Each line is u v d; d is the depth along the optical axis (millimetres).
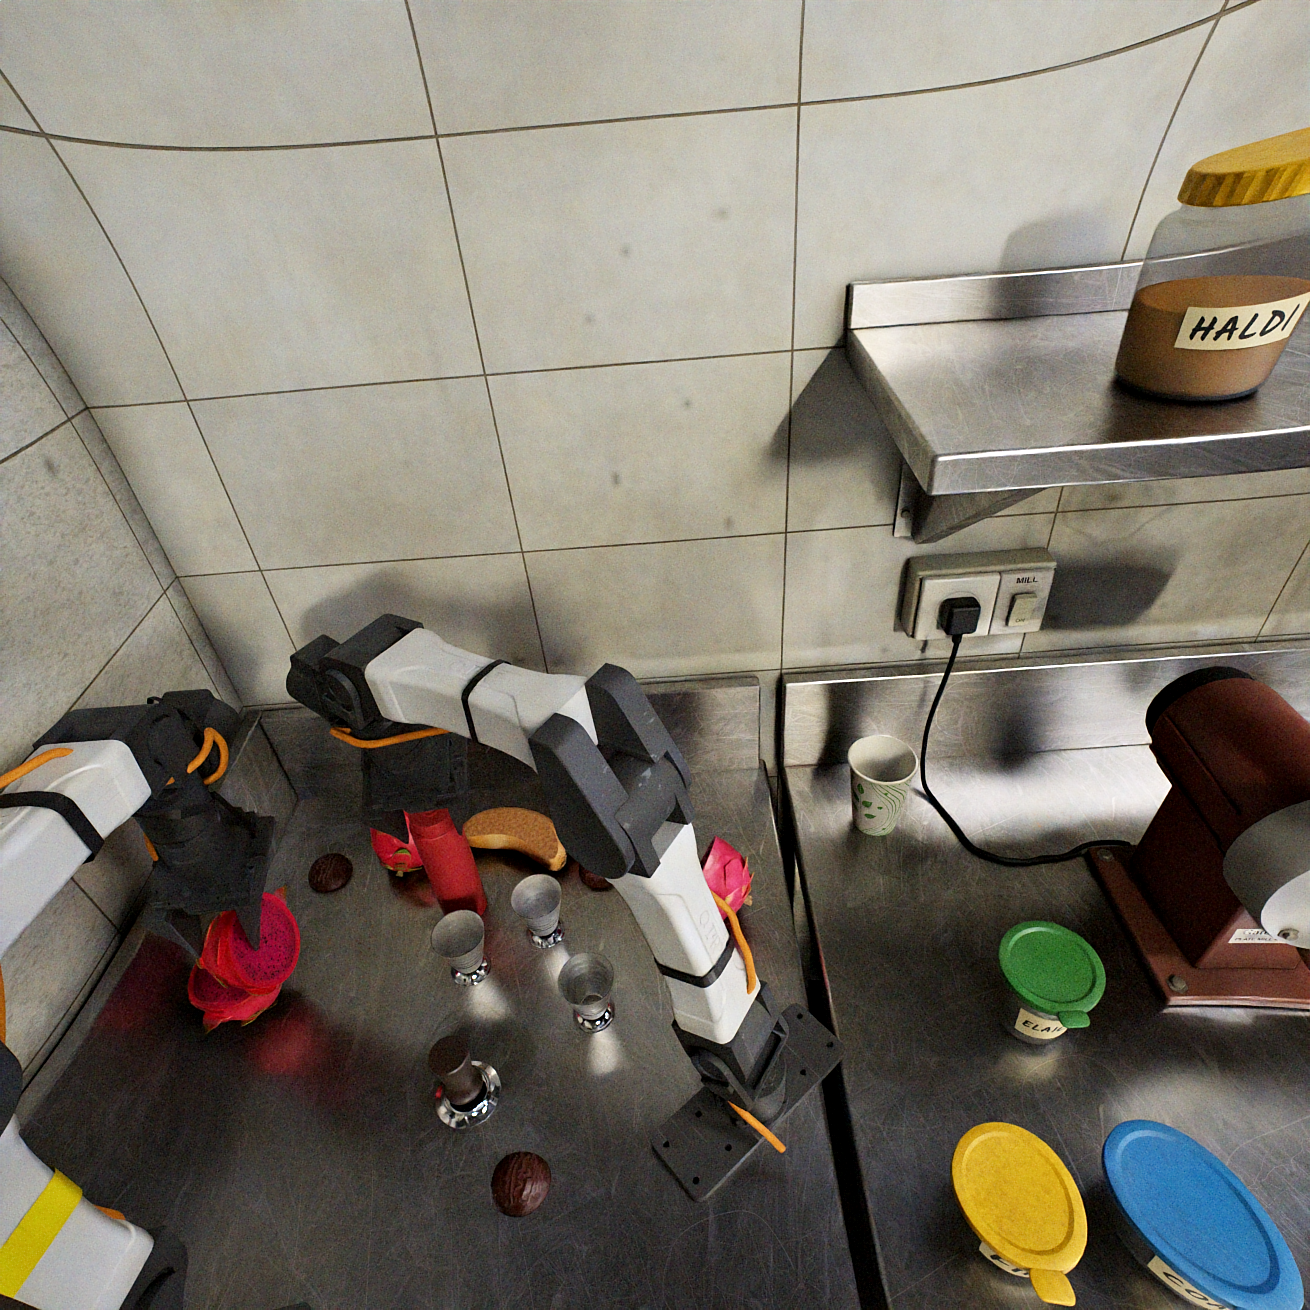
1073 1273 663
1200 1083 760
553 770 532
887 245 726
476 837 1003
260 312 751
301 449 836
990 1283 657
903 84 652
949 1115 749
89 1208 556
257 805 1017
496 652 1007
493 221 708
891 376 660
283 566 924
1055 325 731
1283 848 669
